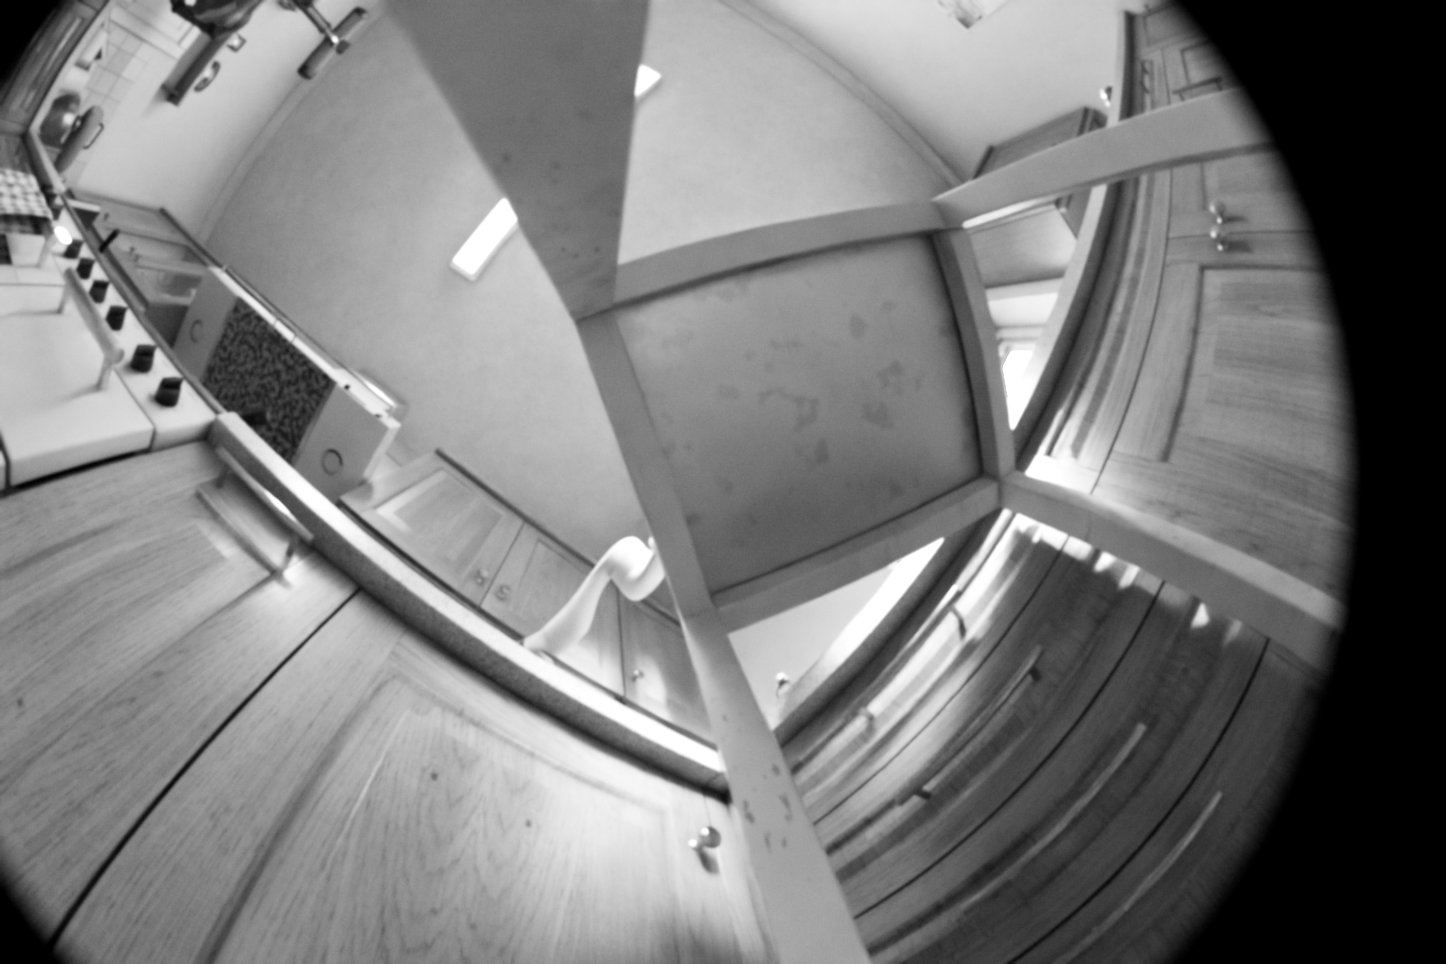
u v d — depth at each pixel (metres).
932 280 0.385
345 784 0.261
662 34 1.718
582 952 0.232
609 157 0.095
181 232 1.384
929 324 0.396
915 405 0.414
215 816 0.154
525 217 0.118
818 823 0.399
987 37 0.844
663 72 1.789
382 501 1.152
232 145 1.518
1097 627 0.257
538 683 0.507
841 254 0.380
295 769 0.235
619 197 0.126
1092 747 0.191
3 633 0.081
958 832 0.255
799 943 0.112
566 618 0.911
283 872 0.162
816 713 0.535
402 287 2.019
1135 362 0.307
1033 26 0.593
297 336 2.036
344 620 0.409
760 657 1.614
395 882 0.211
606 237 0.165
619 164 0.101
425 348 2.094
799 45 1.710
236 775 0.192
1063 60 0.621
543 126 0.072
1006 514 0.443
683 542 0.401
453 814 0.303
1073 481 0.360
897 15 1.093
